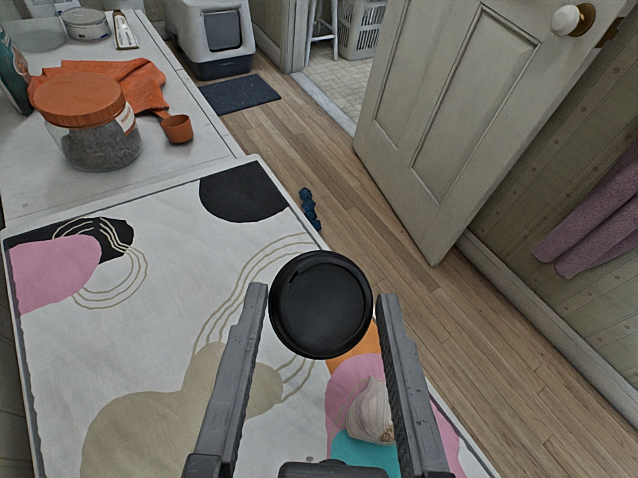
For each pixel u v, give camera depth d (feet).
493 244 4.455
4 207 1.501
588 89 2.991
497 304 4.491
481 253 4.621
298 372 1.161
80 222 1.419
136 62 2.170
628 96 2.784
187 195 1.573
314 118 6.500
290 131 6.177
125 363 1.115
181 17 6.101
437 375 3.841
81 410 1.024
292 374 1.155
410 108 4.357
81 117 1.451
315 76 7.430
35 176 1.625
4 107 1.890
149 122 1.955
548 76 2.667
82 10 2.427
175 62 2.379
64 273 1.277
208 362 1.147
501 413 3.676
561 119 3.254
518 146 3.042
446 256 4.872
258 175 1.704
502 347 4.135
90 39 2.382
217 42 6.371
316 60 7.861
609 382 3.777
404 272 4.624
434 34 3.686
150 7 7.048
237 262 1.391
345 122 6.512
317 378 1.156
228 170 1.701
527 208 3.876
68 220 1.418
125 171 1.709
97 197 1.592
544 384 3.921
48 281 1.251
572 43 2.460
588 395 3.903
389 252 4.798
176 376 1.110
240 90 6.727
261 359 1.173
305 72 7.482
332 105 6.807
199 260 1.376
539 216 3.792
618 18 2.217
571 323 3.946
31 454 1.053
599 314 3.637
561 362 4.106
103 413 1.025
